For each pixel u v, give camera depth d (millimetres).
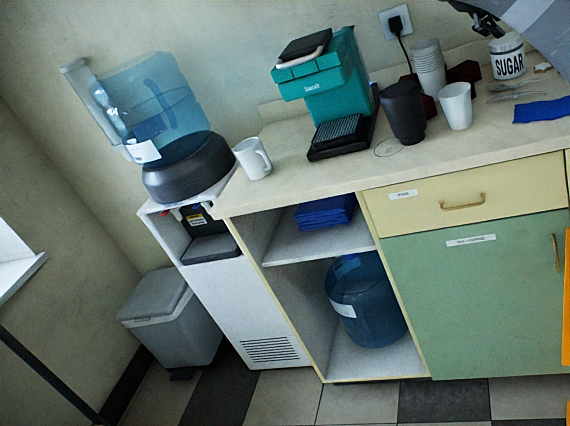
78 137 1847
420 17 1365
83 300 1967
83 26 1562
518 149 988
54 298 1848
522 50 1218
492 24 1065
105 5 1505
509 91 1198
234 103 1638
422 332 1404
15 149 1806
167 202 1481
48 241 1866
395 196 1125
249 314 1735
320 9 1399
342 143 1223
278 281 1483
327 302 1819
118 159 1879
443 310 1332
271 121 1635
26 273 1730
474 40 1377
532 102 1101
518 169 1027
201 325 2027
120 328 2119
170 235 1618
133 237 2139
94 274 2041
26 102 1788
